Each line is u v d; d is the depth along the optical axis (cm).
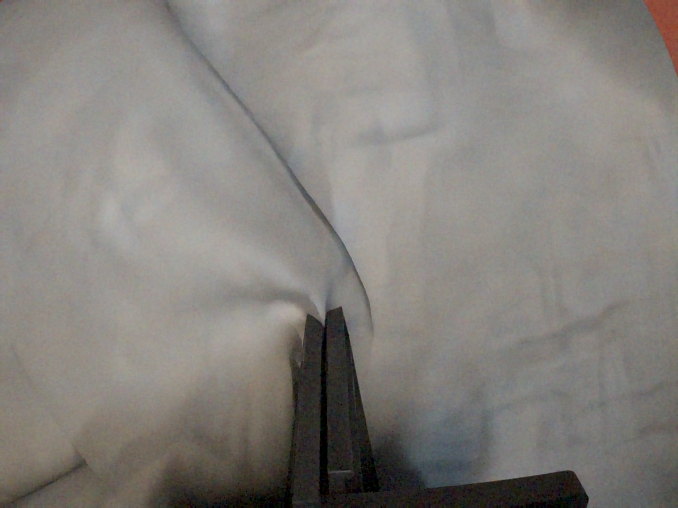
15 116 13.2
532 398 18.1
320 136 17.7
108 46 13.5
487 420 18.0
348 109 17.4
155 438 14.1
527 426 18.0
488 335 18.3
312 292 14.2
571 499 8.6
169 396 14.6
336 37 17.6
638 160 19.2
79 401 14.3
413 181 17.5
